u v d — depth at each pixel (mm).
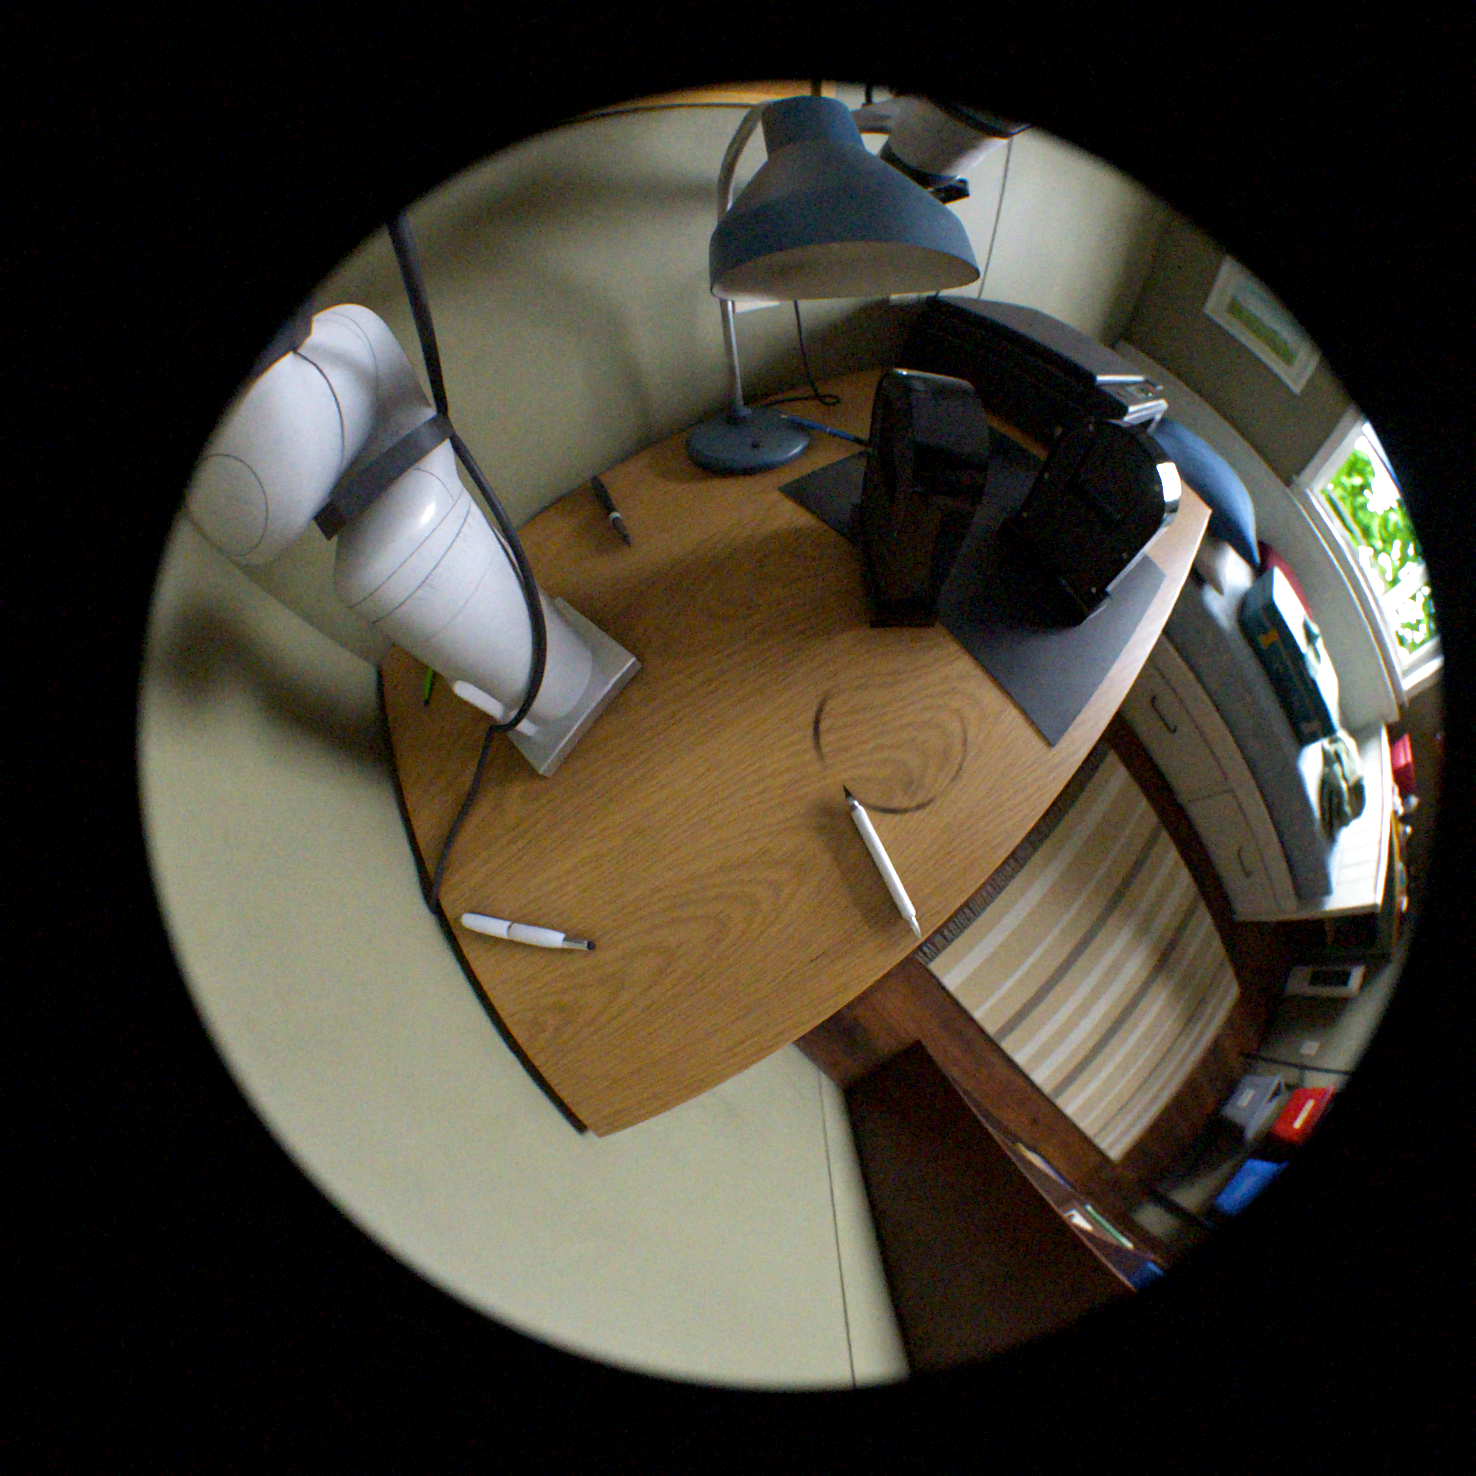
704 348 339
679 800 288
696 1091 220
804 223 56
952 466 180
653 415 390
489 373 208
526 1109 182
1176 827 963
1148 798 1000
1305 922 714
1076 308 475
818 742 299
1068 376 307
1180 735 869
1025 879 945
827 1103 655
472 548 149
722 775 293
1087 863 947
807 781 291
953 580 342
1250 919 730
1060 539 300
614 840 279
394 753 302
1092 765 1040
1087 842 966
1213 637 639
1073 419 352
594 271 174
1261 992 670
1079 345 325
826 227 56
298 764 164
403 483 101
